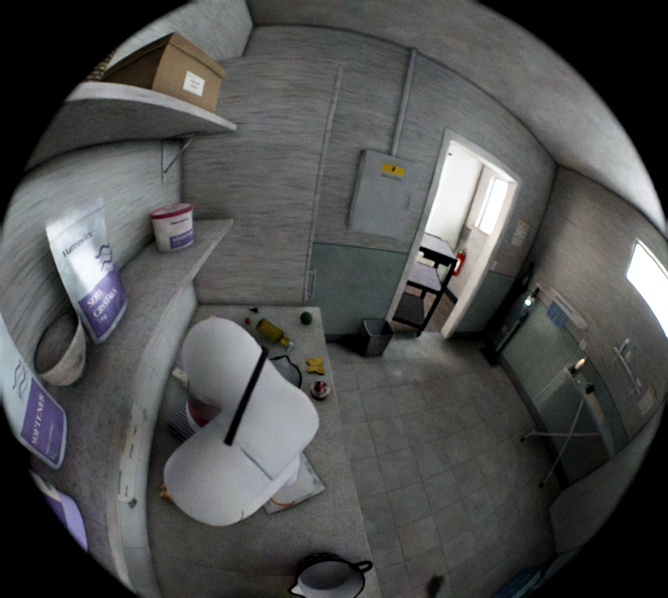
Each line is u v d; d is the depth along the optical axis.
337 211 1.384
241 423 0.150
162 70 0.081
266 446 0.145
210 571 0.177
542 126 0.657
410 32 0.363
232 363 0.168
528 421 1.600
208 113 0.278
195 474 0.106
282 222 0.803
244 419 0.152
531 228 1.636
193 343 0.169
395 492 1.127
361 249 1.603
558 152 0.826
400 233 1.454
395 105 0.913
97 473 0.077
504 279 2.069
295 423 0.168
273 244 0.857
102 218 0.189
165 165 0.450
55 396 0.096
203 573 0.161
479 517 0.873
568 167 0.909
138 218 0.403
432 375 2.045
